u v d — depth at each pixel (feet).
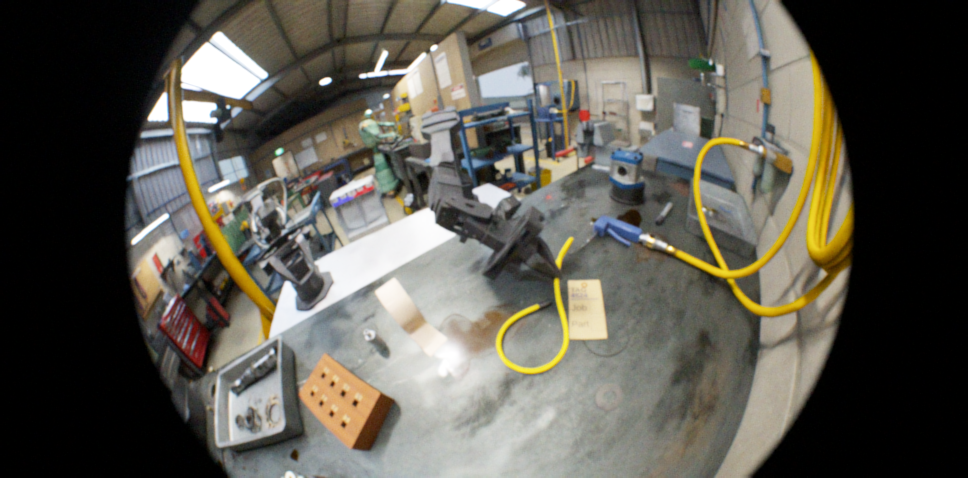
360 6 7.475
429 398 0.723
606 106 12.452
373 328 1.102
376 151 10.600
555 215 1.843
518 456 0.455
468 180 2.392
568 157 12.509
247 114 9.473
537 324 1.003
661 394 0.484
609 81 11.149
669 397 0.452
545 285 1.216
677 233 1.272
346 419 0.490
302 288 1.663
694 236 1.180
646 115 10.309
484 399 0.706
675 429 0.309
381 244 2.572
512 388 0.734
